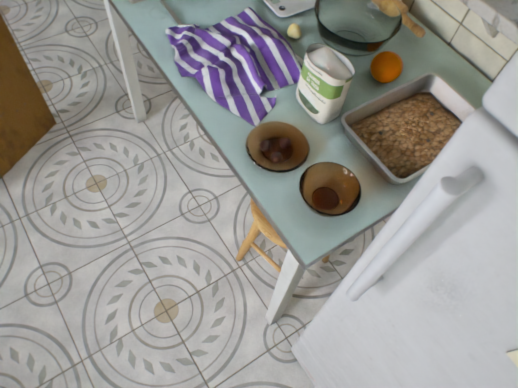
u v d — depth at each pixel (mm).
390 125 999
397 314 690
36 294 1490
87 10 2256
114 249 1597
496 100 370
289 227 853
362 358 906
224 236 1658
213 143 960
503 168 395
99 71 2043
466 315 540
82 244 1596
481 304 506
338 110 973
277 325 1501
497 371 538
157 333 1456
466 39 1146
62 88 1971
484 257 467
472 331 544
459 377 619
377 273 564
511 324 479
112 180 1745
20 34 2127
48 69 2024
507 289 460
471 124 404
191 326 1476
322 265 1628
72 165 1767
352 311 839
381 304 722
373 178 929
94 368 1385
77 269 1548
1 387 1337
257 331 1485
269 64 1065
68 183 1723
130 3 1160
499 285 467
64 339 1423
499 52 1085
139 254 1594
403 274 621
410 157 958
